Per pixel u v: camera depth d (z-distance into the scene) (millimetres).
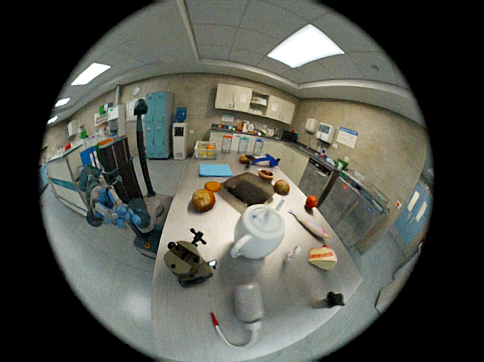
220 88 2004
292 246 331
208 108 2480
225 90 2050
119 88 1226
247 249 228
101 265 332
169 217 357
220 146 2546
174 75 1750
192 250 202
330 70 756
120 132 1910
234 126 2786
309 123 2277
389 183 590
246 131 2623
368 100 629
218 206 459
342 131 1485
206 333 76
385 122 489
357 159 1237
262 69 1634
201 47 920
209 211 426
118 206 181
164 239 279
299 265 264
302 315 111
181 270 157
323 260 234
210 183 562
